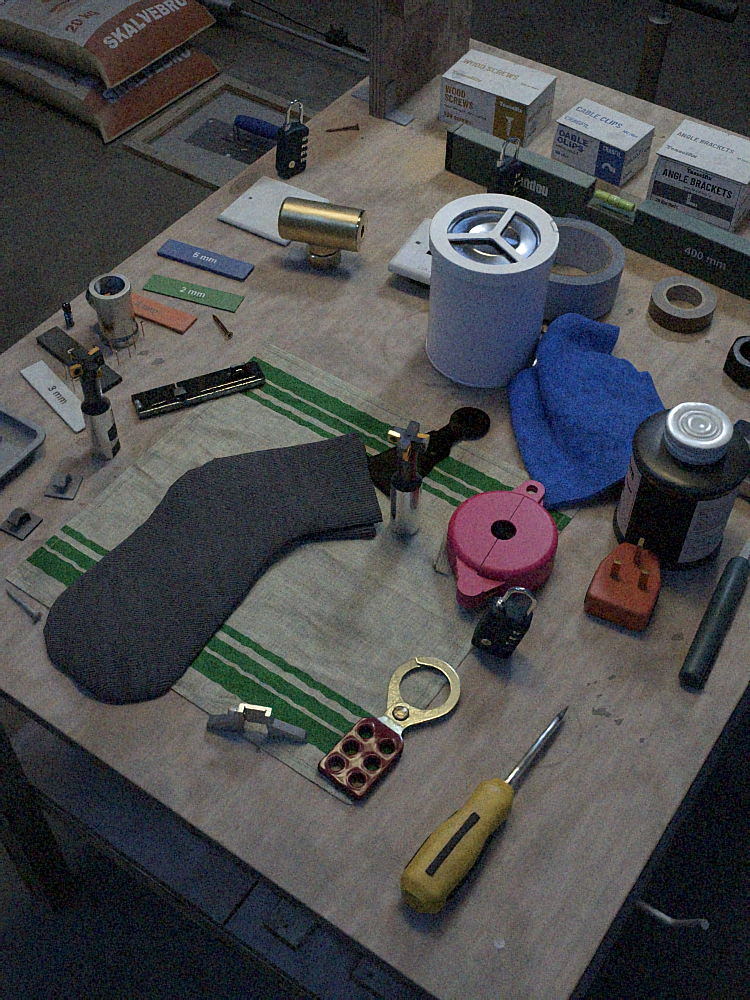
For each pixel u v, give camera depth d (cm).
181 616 91.1
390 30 130.8
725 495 90.1
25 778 136.2
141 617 90.8
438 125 137.2
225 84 287.1
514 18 311.1
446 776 84.5
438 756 85.5
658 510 91.8
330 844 81.2
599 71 294.8
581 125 129.3
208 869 131.7
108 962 154.5
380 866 80.2
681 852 164.7
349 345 113.2
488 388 109.6
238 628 92.2
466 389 109.5
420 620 92.9
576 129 128.8
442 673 89.4
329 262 119.6
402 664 89.8
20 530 98.2
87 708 87.8
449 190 129.2
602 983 153.3
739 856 164.4
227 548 95.2
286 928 125.6
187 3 278.2
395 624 92.6
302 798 83.4
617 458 100.5
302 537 97.5
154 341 113.4
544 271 101.2
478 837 78.6
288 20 309.6
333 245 117.1
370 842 81.3
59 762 139.9
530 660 90.8
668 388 109.8
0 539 97.9
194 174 262.7
